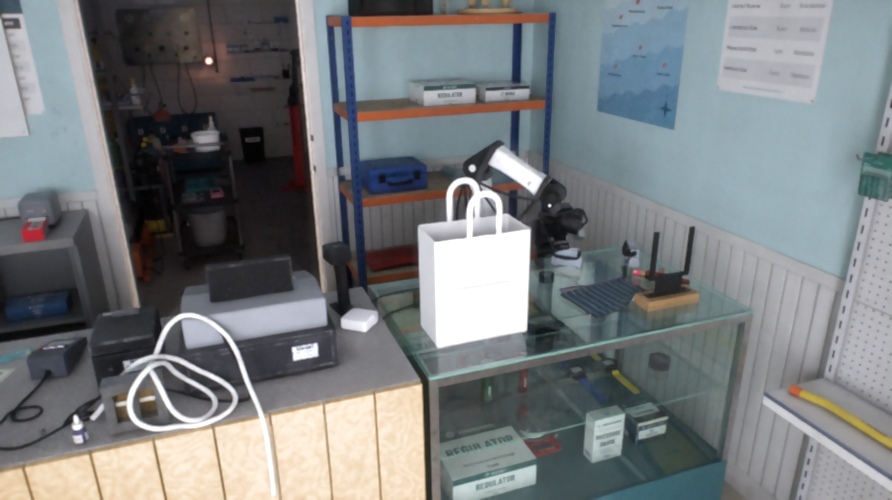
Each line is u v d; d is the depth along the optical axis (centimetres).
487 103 319.4
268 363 154.3
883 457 165.8
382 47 330.3
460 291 166.2
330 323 160.6
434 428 161.8
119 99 549.1
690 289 195.0
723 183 238.4
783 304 220.1
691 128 250.1
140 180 529.5
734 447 251.9
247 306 153.0
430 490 169.5
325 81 326.1
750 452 244.2
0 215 295.9
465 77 351.0
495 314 172.4
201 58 764.3
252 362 152.8
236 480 145.1
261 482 147.6
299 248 515.2
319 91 325.6
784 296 219.2
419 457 161.1
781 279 219.4
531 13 318.8
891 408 182.7
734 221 235.8
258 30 776.1
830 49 191.0
